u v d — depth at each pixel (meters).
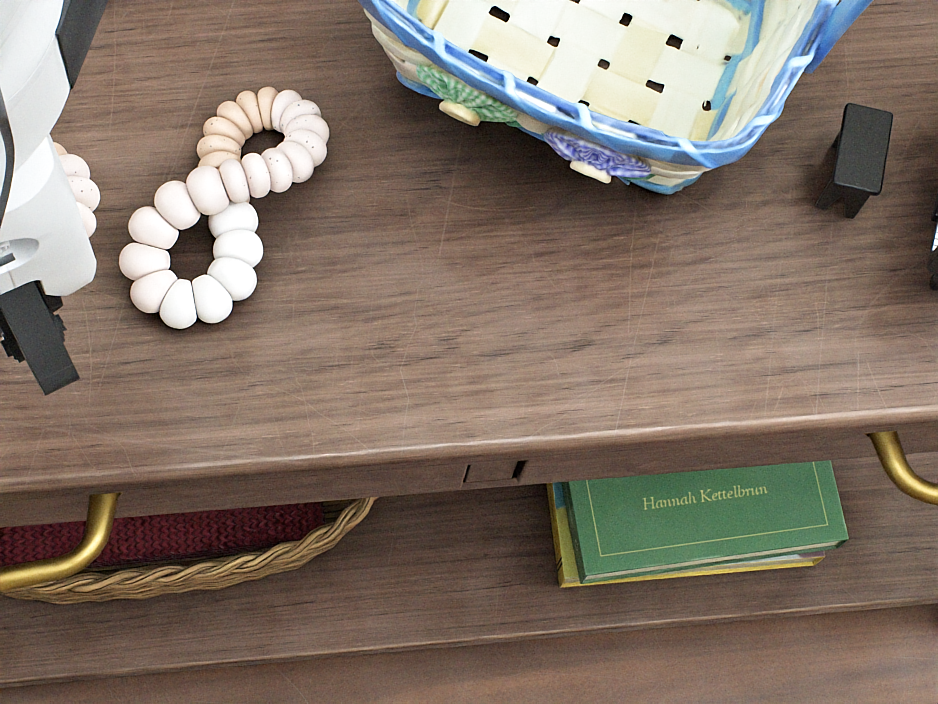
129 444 0.758
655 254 0.806
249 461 0.760
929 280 0.812
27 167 0.487
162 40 0.822
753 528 1.351
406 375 0.778
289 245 0.793
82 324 0.774
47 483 0.751
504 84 0.702
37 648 1.340
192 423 0.763
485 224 0.804
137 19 0.824
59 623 1.347
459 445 0.770
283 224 0.796
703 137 0.816
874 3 0.858
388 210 0.802
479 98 0.731
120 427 0.760
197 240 0.791
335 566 1.377
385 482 0.888
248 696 1.518
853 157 0.790
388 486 0.895
